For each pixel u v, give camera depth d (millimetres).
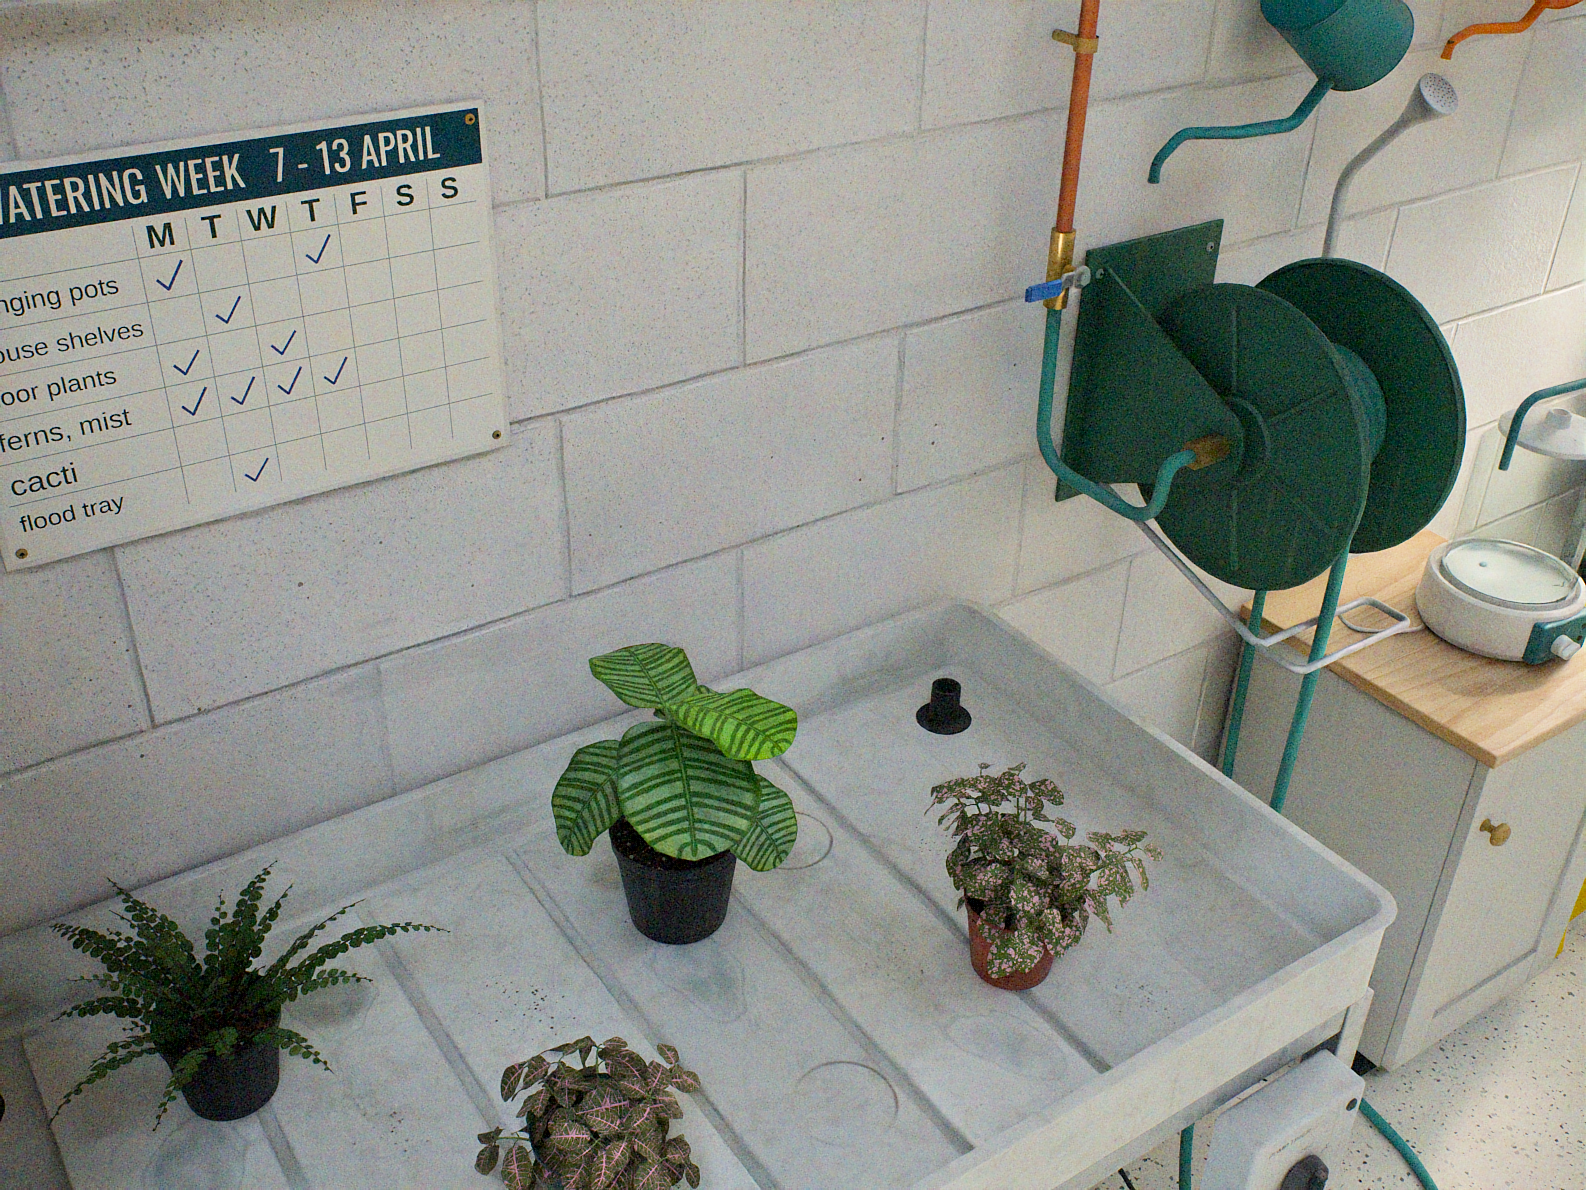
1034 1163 1269
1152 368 1767
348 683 1476
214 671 1390
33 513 1229
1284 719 2287
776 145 1473
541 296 1404
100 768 1371
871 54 1486
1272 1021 1406
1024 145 1647
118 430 1237
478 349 1384
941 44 1527
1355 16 1641
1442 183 2097
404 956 1492
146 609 1327
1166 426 1775
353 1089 1358
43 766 1340
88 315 1185
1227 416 1695
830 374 1640
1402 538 1770
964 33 1537
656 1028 1426
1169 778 1670
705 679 1740
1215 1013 1340
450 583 1490
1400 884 2193
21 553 1236
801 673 1789
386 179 1267
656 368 1511
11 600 1259
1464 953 2287
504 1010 1438
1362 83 1727
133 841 1423
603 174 1384
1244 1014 1366
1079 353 1831
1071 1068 1397
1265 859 1583
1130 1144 1365
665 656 1493
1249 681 2325
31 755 1329
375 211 1274
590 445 1508
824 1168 1301
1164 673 2258
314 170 1231
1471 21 1975
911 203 1597
